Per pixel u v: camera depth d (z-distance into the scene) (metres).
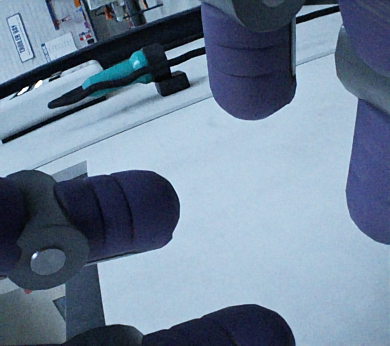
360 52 0.053
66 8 7.447
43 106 1.198
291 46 0.095
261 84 0.096
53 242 0.089
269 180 0.469
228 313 0.080
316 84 0.732
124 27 7.798
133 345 0.069
